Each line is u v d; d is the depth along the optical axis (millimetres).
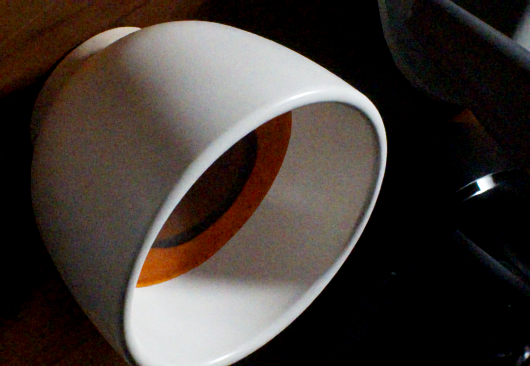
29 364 333
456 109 394
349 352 375
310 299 297
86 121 261
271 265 300
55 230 266
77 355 343
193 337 290
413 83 337
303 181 299
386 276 365
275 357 373
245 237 303
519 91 104
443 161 376
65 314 331
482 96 107
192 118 251
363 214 293
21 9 270
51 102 282
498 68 106
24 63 278
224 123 250
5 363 327
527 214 398
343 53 345
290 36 328
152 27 275
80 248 259
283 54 267
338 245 296
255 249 302
